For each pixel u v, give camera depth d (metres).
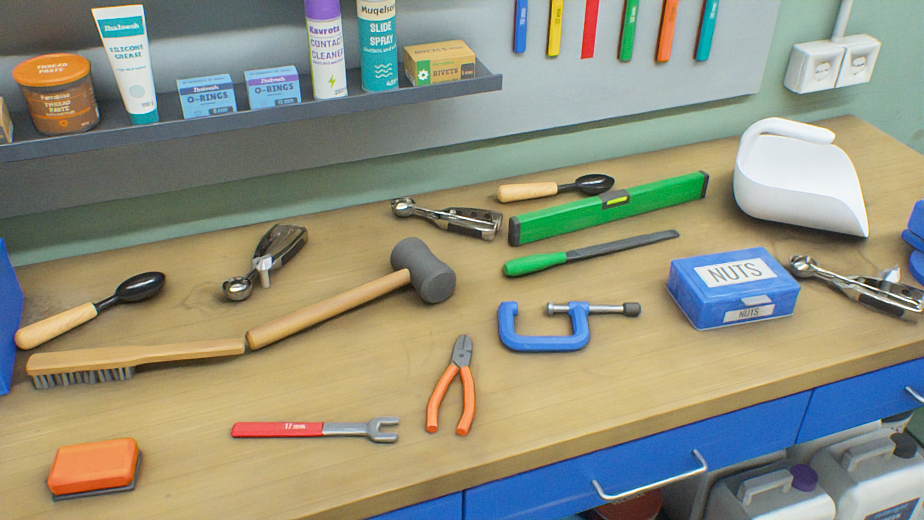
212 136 1.333
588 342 1.222
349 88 1.288
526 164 1.609
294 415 1.100
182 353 1.141
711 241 1.436
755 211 1.441
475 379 1.157
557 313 1.275
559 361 1.188
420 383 1.150
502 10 1.388
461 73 1.296
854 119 1.817
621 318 1.267
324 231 1.450
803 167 1.545
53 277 1.337
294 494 0.997
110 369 1.149
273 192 1.451
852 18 1.692
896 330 1.251
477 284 1.332
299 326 1.212
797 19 1.644
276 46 1.289
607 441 1.103
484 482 1.059
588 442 1.090
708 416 1.153
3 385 1.118
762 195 1.407
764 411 1.201
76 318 1.223
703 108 1.687
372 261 1.380
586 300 1.301
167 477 1.016
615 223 1.479
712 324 1.244
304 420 1.093
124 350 1.140
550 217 1.414
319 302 1.236
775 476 1.550
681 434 1.160
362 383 1.149
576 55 1.487
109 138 1.142
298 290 1.315
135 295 1.264
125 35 1.108
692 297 1.244
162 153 1.320
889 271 1.277
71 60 1.153
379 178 1.510
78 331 1.232
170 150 1.322
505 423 1.091
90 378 1.139
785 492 1.570
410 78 1.305
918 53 1.812
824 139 1.401
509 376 1.162
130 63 1.124
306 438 1.068
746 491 1.527
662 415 1.114
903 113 1.901
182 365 1.175
